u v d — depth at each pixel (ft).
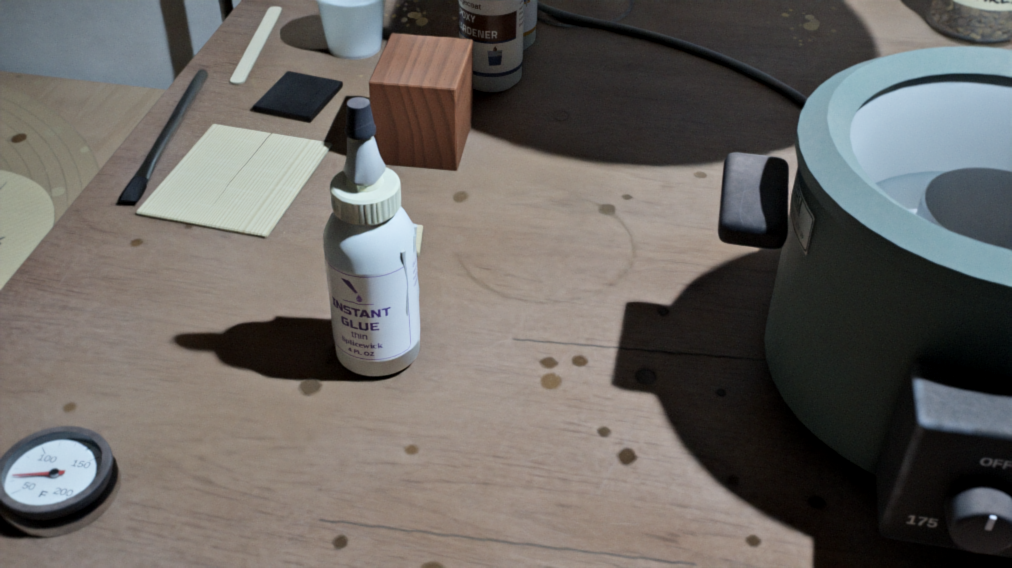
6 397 1.818
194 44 3.621
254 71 2.618
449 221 2.188
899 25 2.828
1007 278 1.370
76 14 3.635
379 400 1.822
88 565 1.574
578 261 2.098
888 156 1.809
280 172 2.290
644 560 1.591
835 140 1.569
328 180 2.288
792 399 1.745
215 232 2.153
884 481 1.552
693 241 2.148
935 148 1.831
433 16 2.836
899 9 2.895
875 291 1.504
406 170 2.318
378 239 1.690
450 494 1.677
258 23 2.798
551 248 2.127
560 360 1.897
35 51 3.758
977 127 1.804
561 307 2.000
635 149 2.386
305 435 1.763
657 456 1.738
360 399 1.823
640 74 2.626
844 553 1.604
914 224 1.427
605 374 1.873
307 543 1.607
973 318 1.430
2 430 1.763
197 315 1.973
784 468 1.722
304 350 1.909
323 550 1.598
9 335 1.929
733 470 1.718
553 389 1.845
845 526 1.640
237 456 1.729
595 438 1.765
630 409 1.813
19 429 1.765
